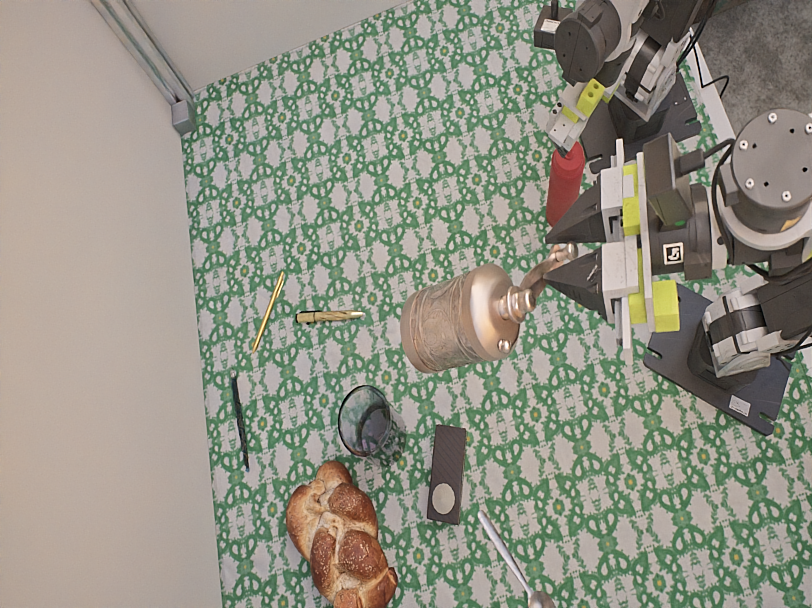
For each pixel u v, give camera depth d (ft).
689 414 3.045
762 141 1.357
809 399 2.966
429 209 3.596
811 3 6.395
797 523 2.837
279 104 3.984
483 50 3.818
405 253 3.549
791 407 2.971
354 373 3.411
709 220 1.600
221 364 3.569
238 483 3.363
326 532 3.002
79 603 2.167
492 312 1.786
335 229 3.671
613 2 2.081
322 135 3.863
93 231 2.775
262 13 3.772
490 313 1.780
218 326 3.638
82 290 2.593
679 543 2.902
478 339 1.778
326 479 3.157
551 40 2.449
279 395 3.456
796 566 2.793
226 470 3.394
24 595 1.933
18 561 1.939
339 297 3.549
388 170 3.713
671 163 1.468
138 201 3.267
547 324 3.292
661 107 3.239
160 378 3.083
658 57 2.915
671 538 2.914
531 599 2.945
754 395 2.983
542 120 3.618
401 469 3.226
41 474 2.121
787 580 2.784
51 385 2.272
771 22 6.419
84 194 2.769
